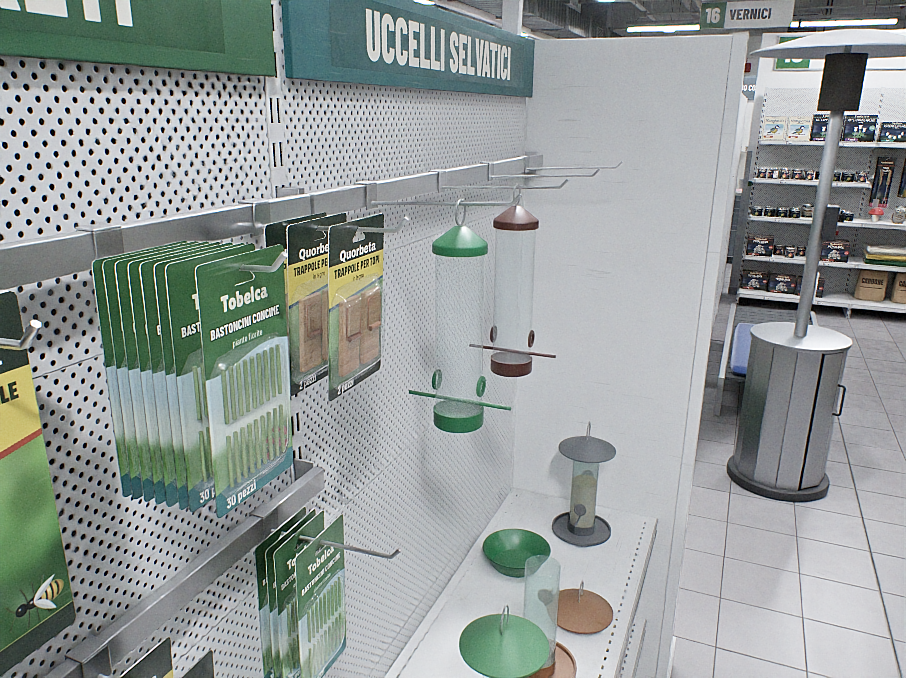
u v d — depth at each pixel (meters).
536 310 1.846
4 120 0.537
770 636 2.630
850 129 6.575
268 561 0.798
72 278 0.609
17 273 0.512
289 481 0.960
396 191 1.039
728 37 1.507
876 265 6.633
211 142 0.742
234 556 0.792
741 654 2.542
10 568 0.449
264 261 0.557
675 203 1.641
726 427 4.390
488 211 1.551
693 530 3.296
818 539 3.238
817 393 3.725
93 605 0.675
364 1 0.947
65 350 0.612
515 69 1.541
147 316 0.519
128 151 0.646
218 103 0.744
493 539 1.713
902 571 3.016
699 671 2.461
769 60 6.922
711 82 1.543
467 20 1.270
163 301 0.514
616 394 1.827
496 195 1.585
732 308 5.865
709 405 4.721
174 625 0.784
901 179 6.609
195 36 0.679
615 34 15.148
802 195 7.061
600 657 1.392
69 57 0.560
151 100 0.706
